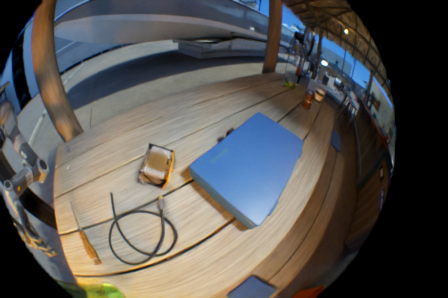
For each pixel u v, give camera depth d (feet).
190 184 1.123
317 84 7.464
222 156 1.131
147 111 1.894
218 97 2.166
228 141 1.252
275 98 2.260
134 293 0.349
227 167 1.053
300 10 5.645
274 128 1.387
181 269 0.597
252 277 0.912
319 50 8.917
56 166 1.100
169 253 0.692
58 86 1.348
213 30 10.113
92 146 1.400
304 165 1.186
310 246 1.001
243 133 1.328
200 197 1.037
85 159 1.248
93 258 0.452
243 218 0.794
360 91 14.803
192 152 1.373
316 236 1.094
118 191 1.030
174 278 0.532
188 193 1.063
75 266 0.313
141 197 1.015
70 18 3.085
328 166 2.132
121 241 0.705
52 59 0.977
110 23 5.639
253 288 0.742
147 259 0.607
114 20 5.480
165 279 0.518
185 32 9.593
